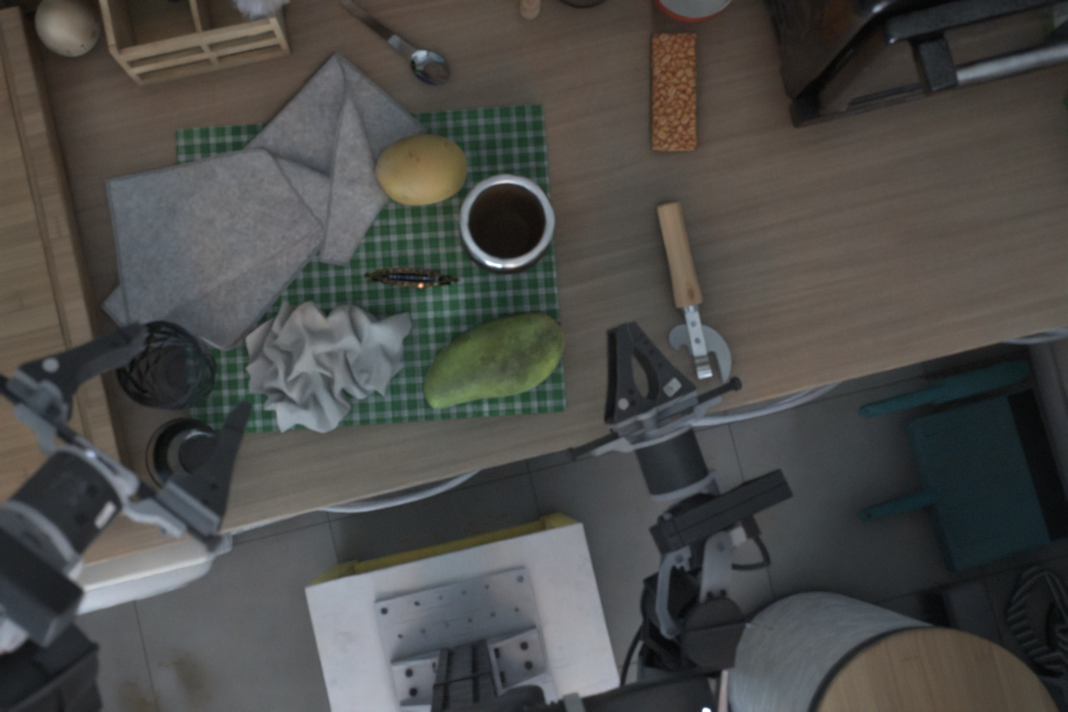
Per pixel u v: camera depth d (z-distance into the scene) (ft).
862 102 4.536
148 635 7.602
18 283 4.612
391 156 4.634
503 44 4.864
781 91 4.839
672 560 4.171
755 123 4.828
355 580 6.097
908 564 7.616
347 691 6.046
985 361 7.733
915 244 4.778
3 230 4.632
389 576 6.098
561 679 6.045
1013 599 7.519
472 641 6.033
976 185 4.799
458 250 4.782
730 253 4.779
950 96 4.833
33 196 4.651
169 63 4.679
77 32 4.675
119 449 4.574
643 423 4.206
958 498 7.642
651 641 4.406
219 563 7.642
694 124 4.782
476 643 6.032
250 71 4.860
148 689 7.571
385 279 4.707
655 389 4.281
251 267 4.741
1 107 4.677
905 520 7.642
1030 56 3.863
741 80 4.844
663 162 4.815
